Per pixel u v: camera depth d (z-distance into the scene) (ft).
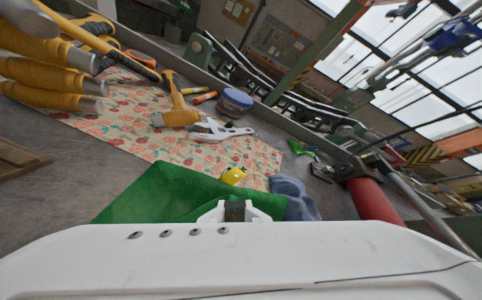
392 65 11.697
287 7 11.721
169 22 11.903
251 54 14.844
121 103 0.936
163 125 0.888
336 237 0.232
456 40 9.025
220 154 1.005
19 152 0.481
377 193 1.137
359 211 1.108
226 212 0.382
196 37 1.753
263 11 12.284
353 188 1.274
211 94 1.547
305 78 15.052
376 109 15.208
